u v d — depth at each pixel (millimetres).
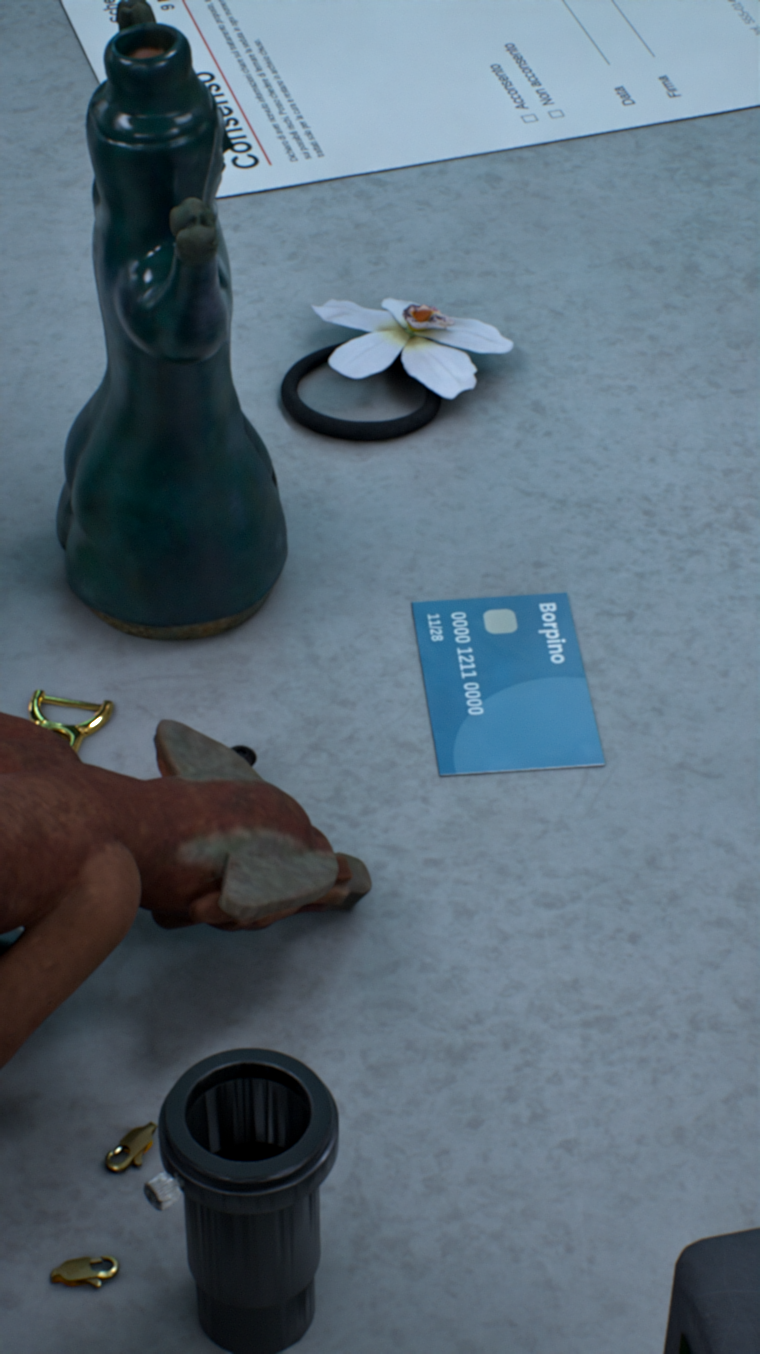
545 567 1017
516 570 1015
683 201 1187
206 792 849
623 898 900
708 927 892
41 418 1078
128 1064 851
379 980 875
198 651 984
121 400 944
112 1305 789
